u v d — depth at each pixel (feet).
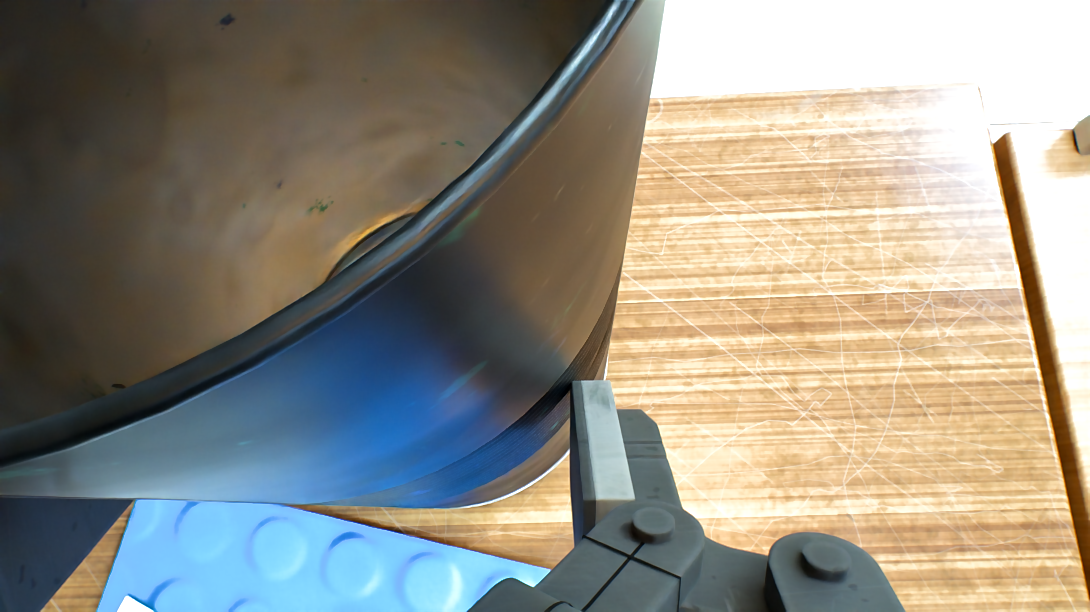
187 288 0.557
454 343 0.188
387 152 0.688
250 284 0.659
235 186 0.589
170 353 0.510
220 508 0.751
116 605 0.731
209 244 0.583
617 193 0.237
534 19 0.441
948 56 3.625
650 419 0.398
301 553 0.735
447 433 0.285
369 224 0.800
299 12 0.492
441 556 0.727
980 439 0.737
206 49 0.479
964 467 0.730
